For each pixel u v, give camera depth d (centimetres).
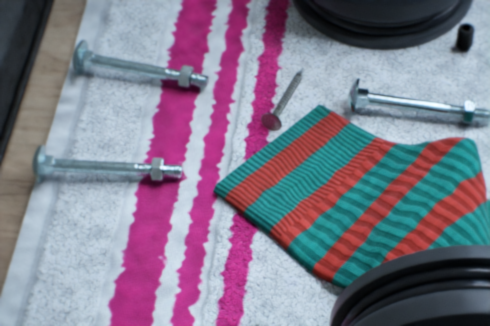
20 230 48.9
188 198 49.3
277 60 54.0
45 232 48.4
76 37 55.8
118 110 52.4
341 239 46.9
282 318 45.6
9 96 64.3
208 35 55.1
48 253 47.7
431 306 35.5
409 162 48.3
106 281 46.8
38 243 48.0
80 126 51.8
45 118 52.7
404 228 45.8
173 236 48.1
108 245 47.9
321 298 46.1
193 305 46.0
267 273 46.9
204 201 49.1
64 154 50.9
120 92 53.0
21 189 50.3
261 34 55.0
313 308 45.8
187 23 55.6
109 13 56.2
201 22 55.6
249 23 55.5
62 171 49.4
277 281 46.6
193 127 51.6
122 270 47.1
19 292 46.6
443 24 54.4
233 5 56.3
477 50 54.1
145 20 55.8
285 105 51.8
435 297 35.6
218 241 47.9
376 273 37.2
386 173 48.4
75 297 46.4
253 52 54.3
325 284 46.5
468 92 52.5
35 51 68.4
